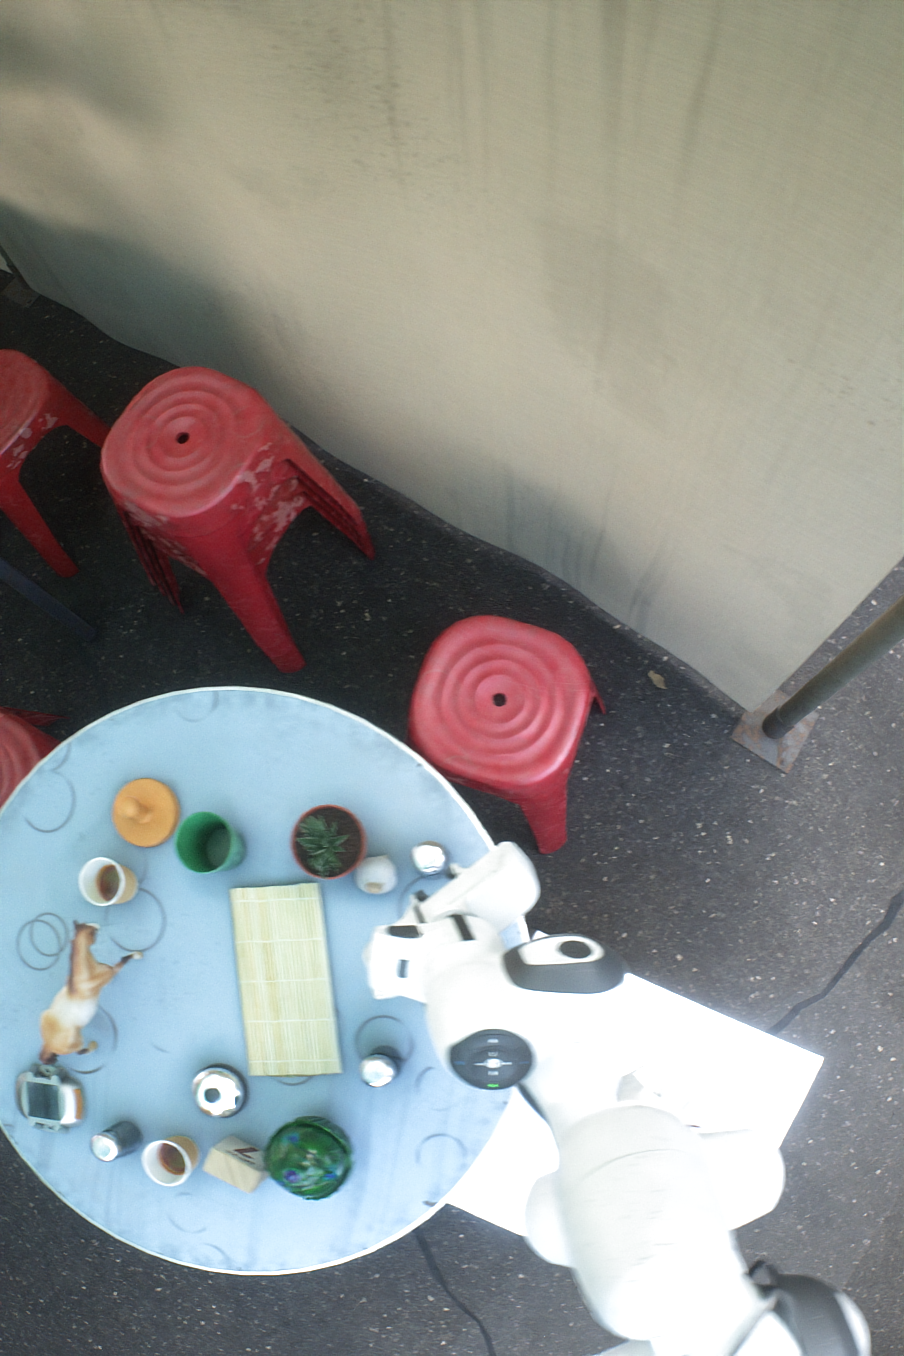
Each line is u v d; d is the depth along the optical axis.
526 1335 1.561
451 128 0.892
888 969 1.702
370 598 2.018
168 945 1.125
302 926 1.110
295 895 1.118
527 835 1.854
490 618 1.509
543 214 0.928
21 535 2.151
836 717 1.855
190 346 2.026
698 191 0.755
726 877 1.792
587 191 0.848
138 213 1.517
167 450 1.442
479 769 1.445
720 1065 1.097
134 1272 1.657
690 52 0.603
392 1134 1.039
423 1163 1.026
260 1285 1.636
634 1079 1.073
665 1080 1.091
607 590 1.827
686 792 1.846
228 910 1.131
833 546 1.151
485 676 1.485
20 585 1.697
